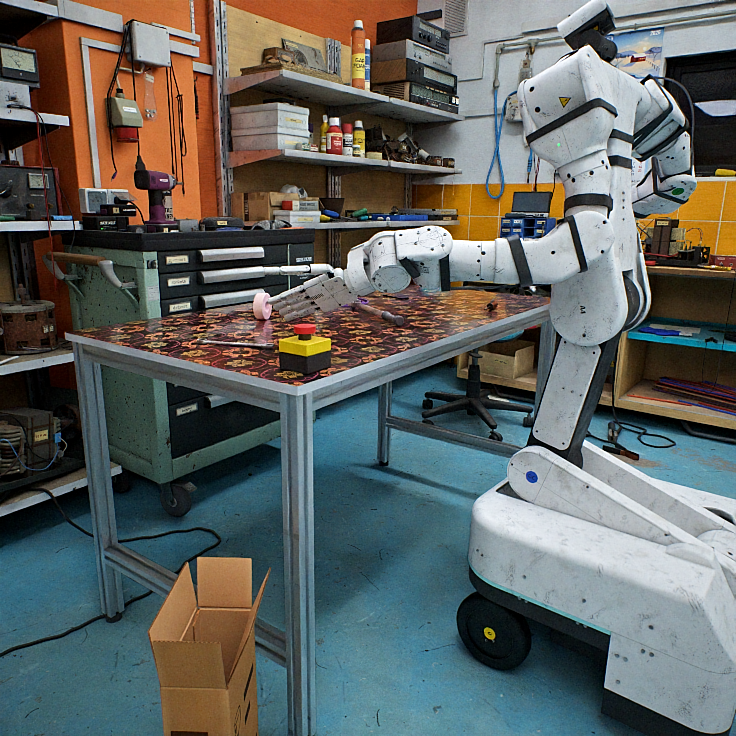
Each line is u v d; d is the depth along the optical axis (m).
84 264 1.891
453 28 3.844
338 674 1.443
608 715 1.276
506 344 3.723
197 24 2.702
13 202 1.894
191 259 2.009
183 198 2.529
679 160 1.548
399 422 2.502
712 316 3.259
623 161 1.284
